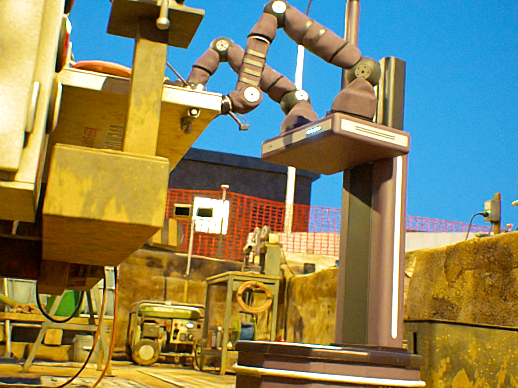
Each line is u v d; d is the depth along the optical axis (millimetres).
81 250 1623
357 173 2532
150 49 1356
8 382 3214
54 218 1200
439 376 2576
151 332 6662
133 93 1329
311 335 5402
